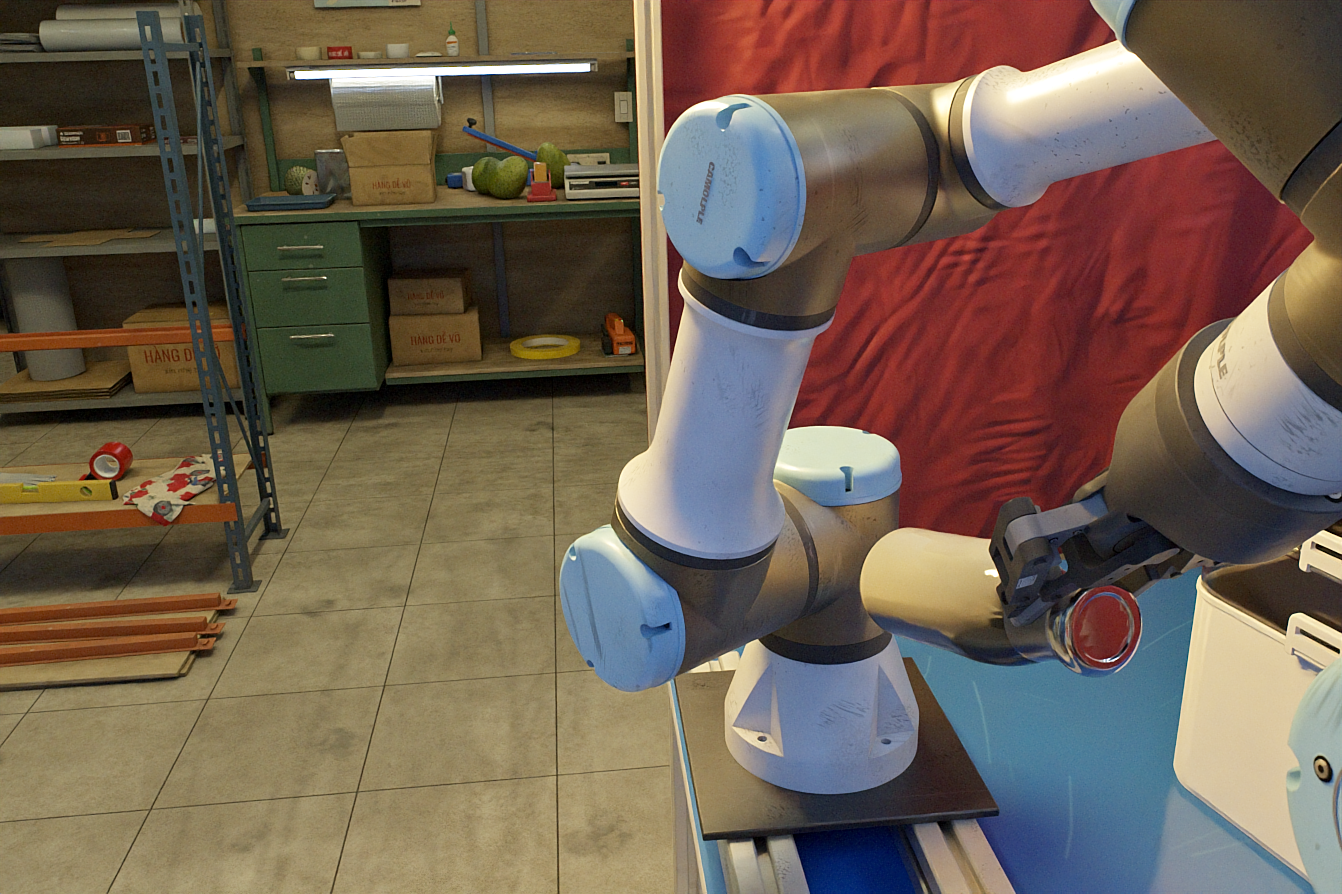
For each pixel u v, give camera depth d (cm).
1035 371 104.3
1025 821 73.8
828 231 47.3
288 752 239.2
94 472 318.6
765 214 44.6
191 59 299.2
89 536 349.3
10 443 435.6
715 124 45.4
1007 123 48.3
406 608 299.5
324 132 472.5
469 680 264.7
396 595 306.8
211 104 302.8
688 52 92.8
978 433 106.0
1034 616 49.5
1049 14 93.8
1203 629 72.7
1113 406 106.8
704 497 55.7
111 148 418.2
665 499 56.4
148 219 476.5
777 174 44.3
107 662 271.7
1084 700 87.0
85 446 430.1
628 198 425.9
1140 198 100.2
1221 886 67.8
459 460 405.9
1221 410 35.5
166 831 215.8
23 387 453.4
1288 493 35.5
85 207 472.3
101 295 484.8
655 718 248.0
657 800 221.2
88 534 350.8
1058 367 104.4
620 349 468.5
